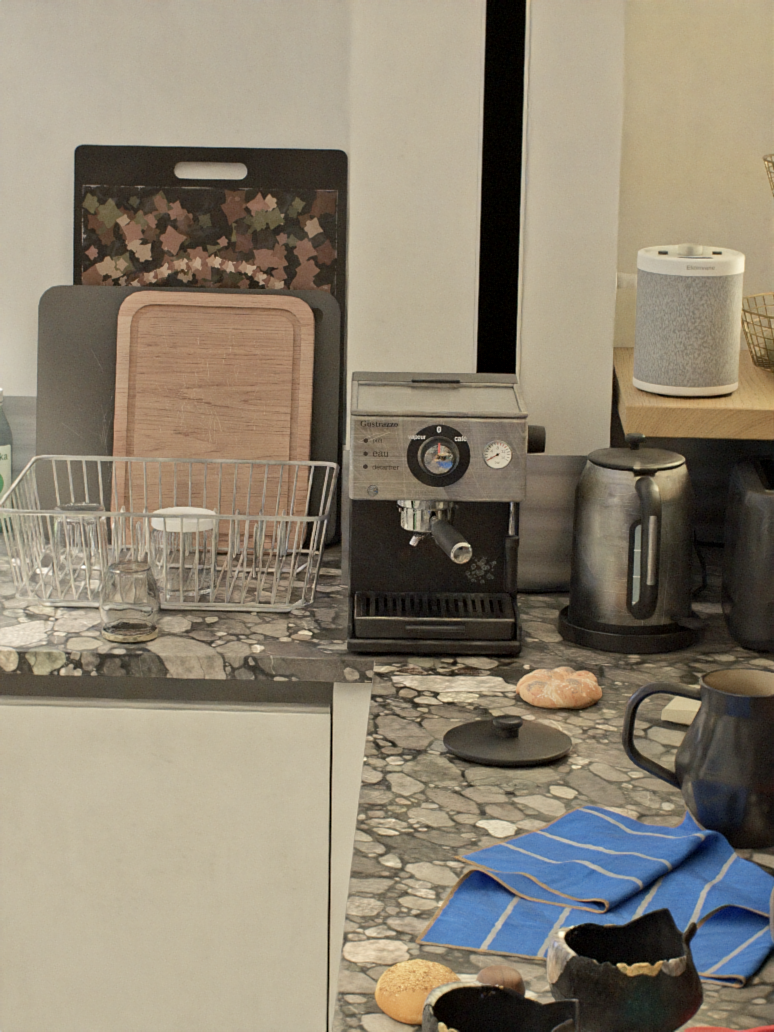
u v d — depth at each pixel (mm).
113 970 3168
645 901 2330
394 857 2429
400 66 3217
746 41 3473
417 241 3268
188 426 3509
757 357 3463
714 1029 2058
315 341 3526
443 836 2485
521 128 3227
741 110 3495
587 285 3275
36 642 3091
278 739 3092
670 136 3506
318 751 3094
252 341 3506
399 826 2509
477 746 2705
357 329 3297
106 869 3137
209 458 3509
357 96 3228
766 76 3483
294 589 3344
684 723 2827
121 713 3090
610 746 2754
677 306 3185
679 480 3084
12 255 3570
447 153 3241
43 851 3134
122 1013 3181
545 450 3326
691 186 3521
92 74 3508
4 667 3065
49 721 3095
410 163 3245
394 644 3050
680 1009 2011
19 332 3595
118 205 3527
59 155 3535
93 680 3129
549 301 3281
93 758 3104
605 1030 2011
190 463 3450
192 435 3509
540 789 2619
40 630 3141
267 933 3150
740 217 3528
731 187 3519
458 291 3281
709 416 3173
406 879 2376
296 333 3509
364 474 3017
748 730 2432
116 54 3501
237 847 3125
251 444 3507
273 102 3510
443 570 3158
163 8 3485
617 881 2352
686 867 2405
